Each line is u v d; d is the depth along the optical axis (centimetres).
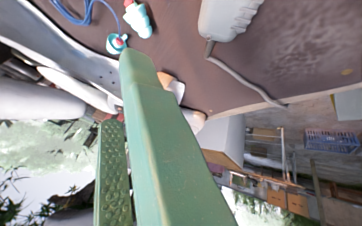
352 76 14.5
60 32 22.4
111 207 6.6
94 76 28.3
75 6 18.1
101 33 21.0
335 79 15.4
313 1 10.4
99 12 17.7
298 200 199.1
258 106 24.8
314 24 11.6
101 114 62.2
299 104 129.1
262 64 16.7
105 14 17.7
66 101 34.6
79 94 25.7
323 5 10.4
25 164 927.1
